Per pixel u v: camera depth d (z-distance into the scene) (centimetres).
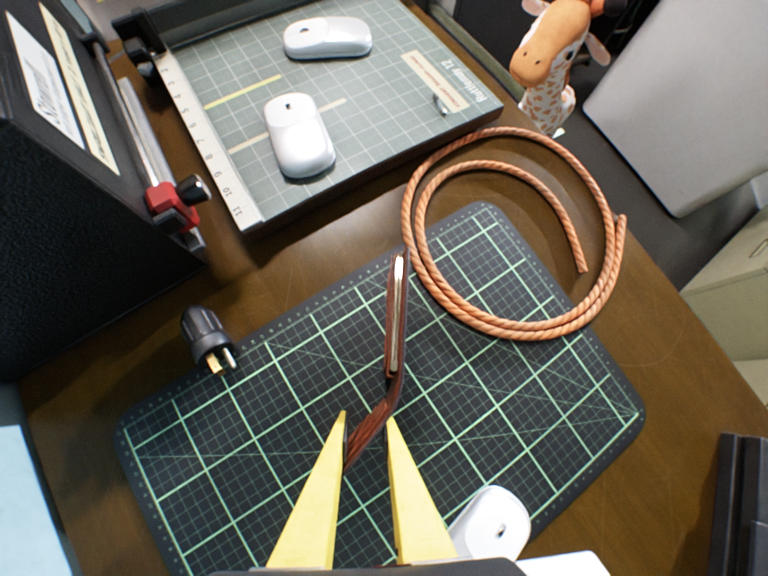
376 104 33.8
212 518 23.5
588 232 35.0
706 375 31.3
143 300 27.1
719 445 29.1
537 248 33.7
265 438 25.8
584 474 27.1
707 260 124.7
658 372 30.9
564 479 26.9
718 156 101.4
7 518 19.9
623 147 131.1
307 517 10.8
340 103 33.4
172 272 26.5
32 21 18.1
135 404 25.6
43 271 18.2
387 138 32.5
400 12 39.2
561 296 32.1
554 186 36.4
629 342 31.5
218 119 31.5
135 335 27.3
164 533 22.8
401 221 32.4
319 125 29.9
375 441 26.6
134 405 25.4
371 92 34.3
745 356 95.9
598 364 30.3
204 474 24.4
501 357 29.7
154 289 26.8
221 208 31.8
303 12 37.7
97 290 22.5
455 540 23.2
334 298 29.9
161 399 25.8
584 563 7.2
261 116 32.1
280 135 29.1
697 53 92.6
